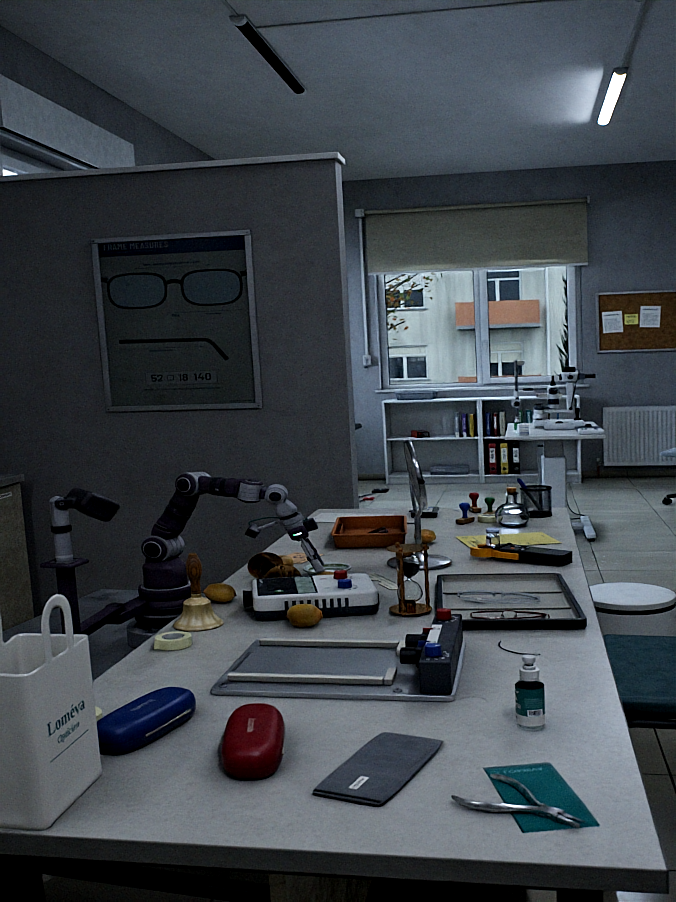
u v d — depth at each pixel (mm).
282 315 3163
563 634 1539
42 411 3353
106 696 1317
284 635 1583
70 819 961
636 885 838
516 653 1449
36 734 927
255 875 1973
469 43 4527
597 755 1075
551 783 1005
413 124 6086
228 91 5199
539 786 999
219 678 1354
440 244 7863
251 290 3155
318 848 889
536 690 1140
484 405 8012
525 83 5236
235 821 947
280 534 3278
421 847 885
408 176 7852
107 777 1057
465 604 1724
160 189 3167
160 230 3188
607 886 843
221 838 913
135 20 4072
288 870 891
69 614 1002
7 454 3399
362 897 1414
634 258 7673
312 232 3107
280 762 1063
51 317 3296
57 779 965
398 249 7923
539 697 1143
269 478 3254
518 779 1018
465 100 5548
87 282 3256
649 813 936
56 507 1647
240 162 3099
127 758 1107
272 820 946
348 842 899
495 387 7975
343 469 3207
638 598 2726
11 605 3248
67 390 3326
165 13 4002
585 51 4705
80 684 1021
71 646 1004
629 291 7699
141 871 1686
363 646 1475
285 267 3138
